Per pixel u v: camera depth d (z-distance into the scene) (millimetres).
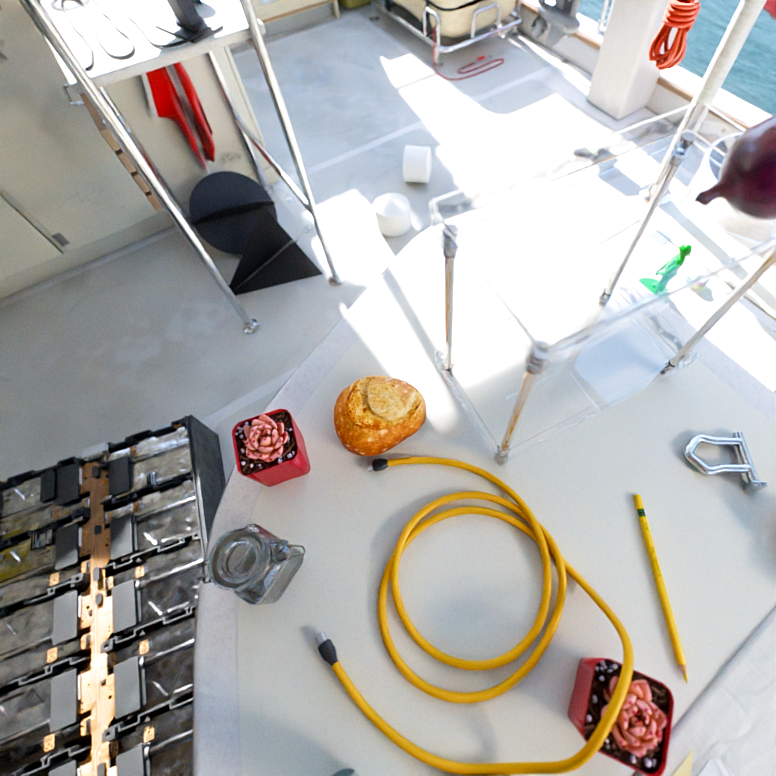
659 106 2018
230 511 487
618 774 373
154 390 1377
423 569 454
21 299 1567
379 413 480
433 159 1910
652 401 543
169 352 1446
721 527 469
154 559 1007
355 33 2464
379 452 498
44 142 1315
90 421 1329
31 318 1524
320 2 2428
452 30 2155
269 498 493
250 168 1749
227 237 1604
